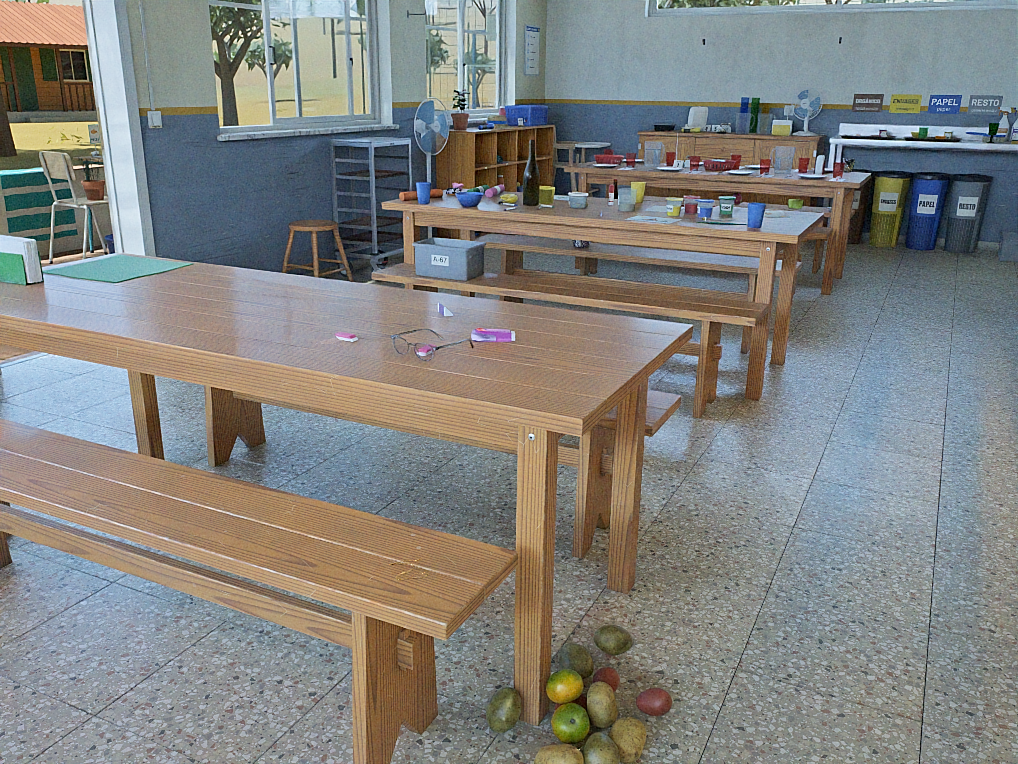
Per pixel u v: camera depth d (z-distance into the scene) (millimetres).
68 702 1970
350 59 6248
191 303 2373
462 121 7157
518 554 1799
